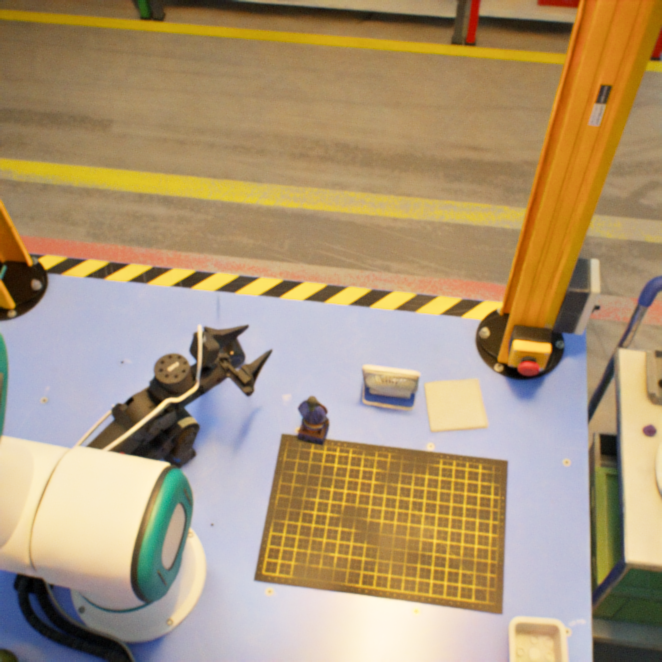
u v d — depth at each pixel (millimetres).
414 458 1714
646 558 1643
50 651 1527
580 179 1336
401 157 3270
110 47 3632
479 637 1530
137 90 3488
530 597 1567
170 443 1629
